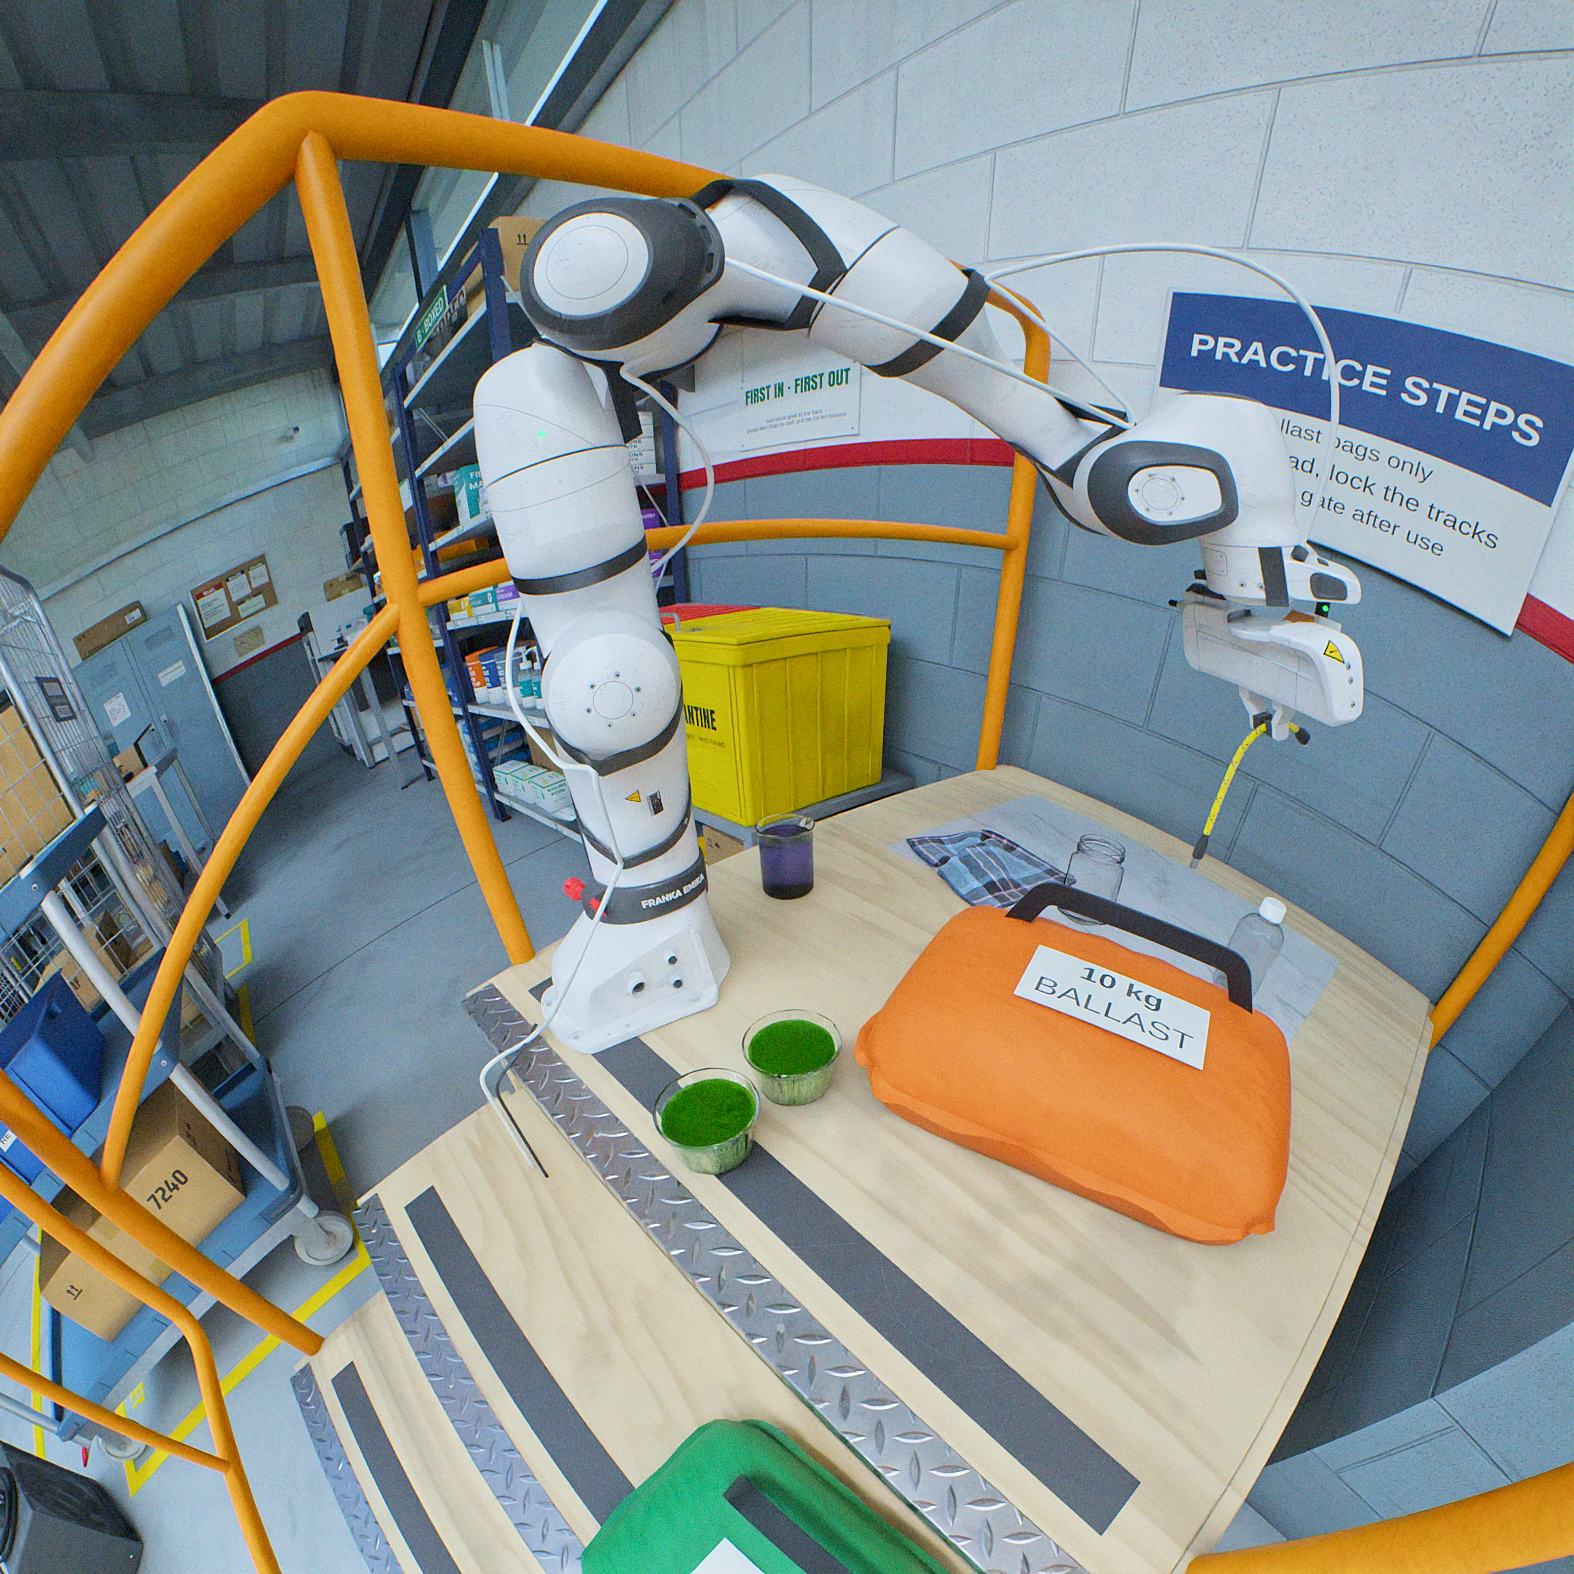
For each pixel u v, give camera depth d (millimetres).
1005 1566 381
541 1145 759
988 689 922
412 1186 724
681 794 480
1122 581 662
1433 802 574
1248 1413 435
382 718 2073
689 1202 516
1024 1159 512
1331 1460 664
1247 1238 516
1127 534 262
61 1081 441
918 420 570
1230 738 752
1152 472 205
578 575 291
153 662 1344
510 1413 587
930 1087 496
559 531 245
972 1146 535
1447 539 265
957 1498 404
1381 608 424
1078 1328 470
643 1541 449
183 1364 893
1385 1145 586
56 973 458
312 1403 729
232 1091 982
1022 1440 425
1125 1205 497
